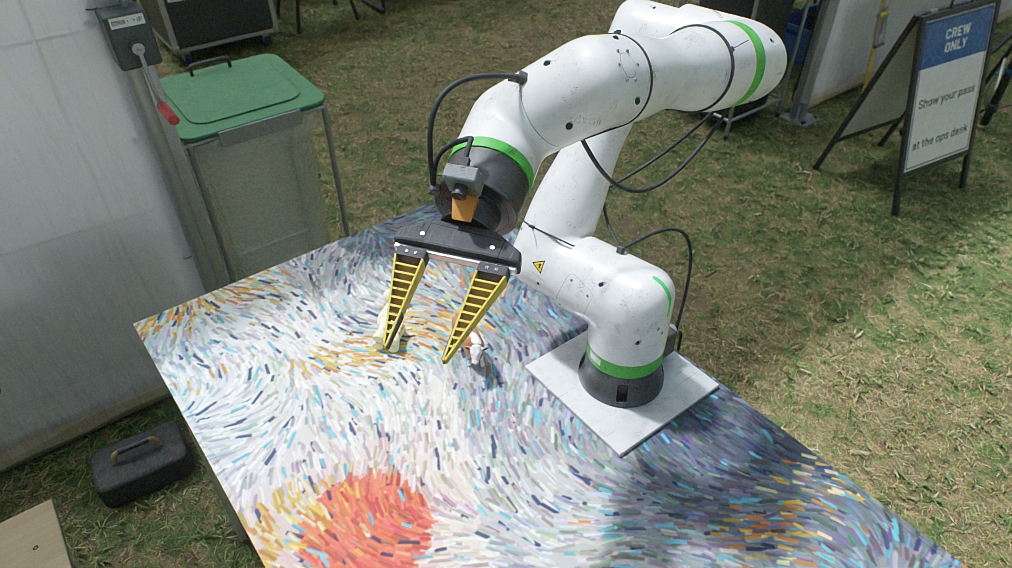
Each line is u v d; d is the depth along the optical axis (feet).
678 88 2.860
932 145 9.857
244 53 14.303
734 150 11.448
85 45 5.354
